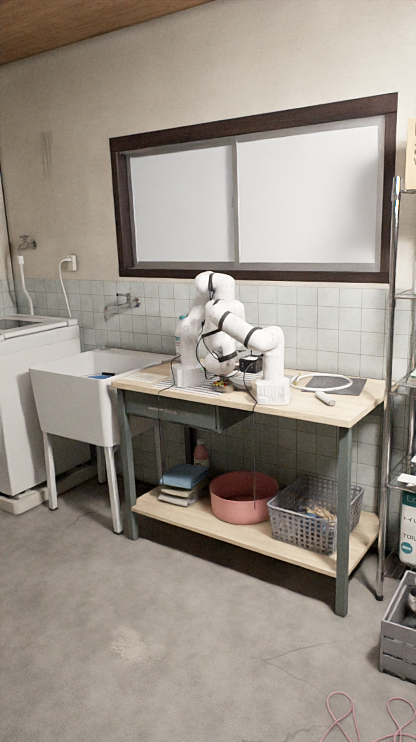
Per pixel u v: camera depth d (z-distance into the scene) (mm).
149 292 3052
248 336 2053
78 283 3343
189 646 2055
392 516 2544
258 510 2498
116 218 3066
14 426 3019
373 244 2365
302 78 2338
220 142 2687
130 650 2045
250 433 2883
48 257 3445
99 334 3339
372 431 2507
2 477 3071
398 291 2307
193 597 2326
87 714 1783
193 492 2723
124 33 2779
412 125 1828
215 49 2527
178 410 2407
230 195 2731
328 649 2015
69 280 3381
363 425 2525
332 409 2070
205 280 2330
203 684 1882
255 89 2463
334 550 2277
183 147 2809
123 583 2435
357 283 2400
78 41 2944
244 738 1679
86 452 3476
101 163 3045
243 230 2695
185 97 2667
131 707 1803
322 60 2277
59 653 2046
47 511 3088
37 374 2848
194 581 2430
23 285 3459
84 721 1758
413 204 2205
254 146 2568
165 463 3088
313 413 2034
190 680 1901
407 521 2227
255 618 2188
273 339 2080
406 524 2232
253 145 2570
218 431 2324
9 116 3363
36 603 2326
